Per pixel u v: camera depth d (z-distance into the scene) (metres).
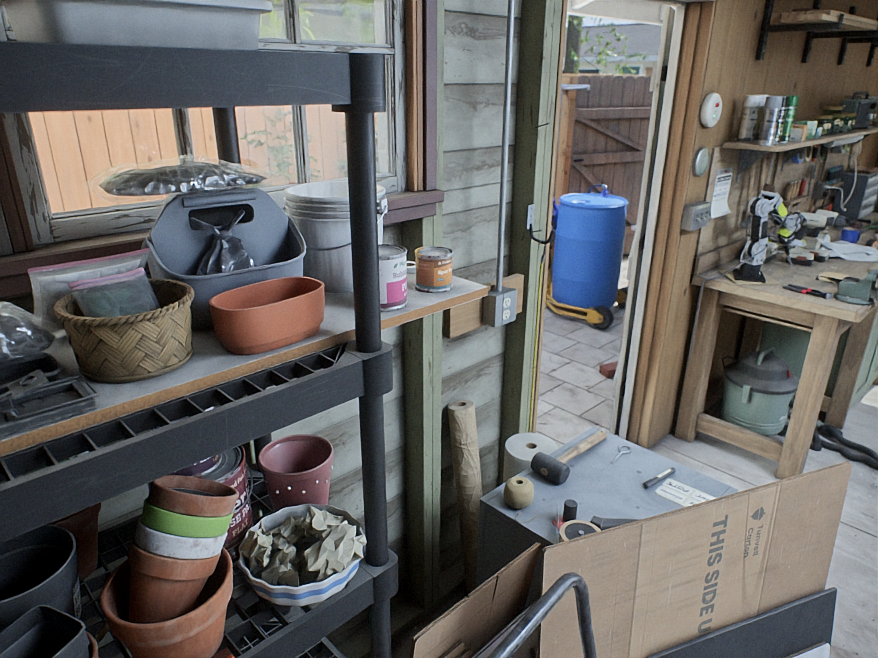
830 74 3.560
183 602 0.916
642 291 2.942
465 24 1.694
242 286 1.013
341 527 1.047
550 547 1.200
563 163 7.030
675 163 2.671
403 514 2.095
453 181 1.827
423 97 1.544
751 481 2.957
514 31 1.832
